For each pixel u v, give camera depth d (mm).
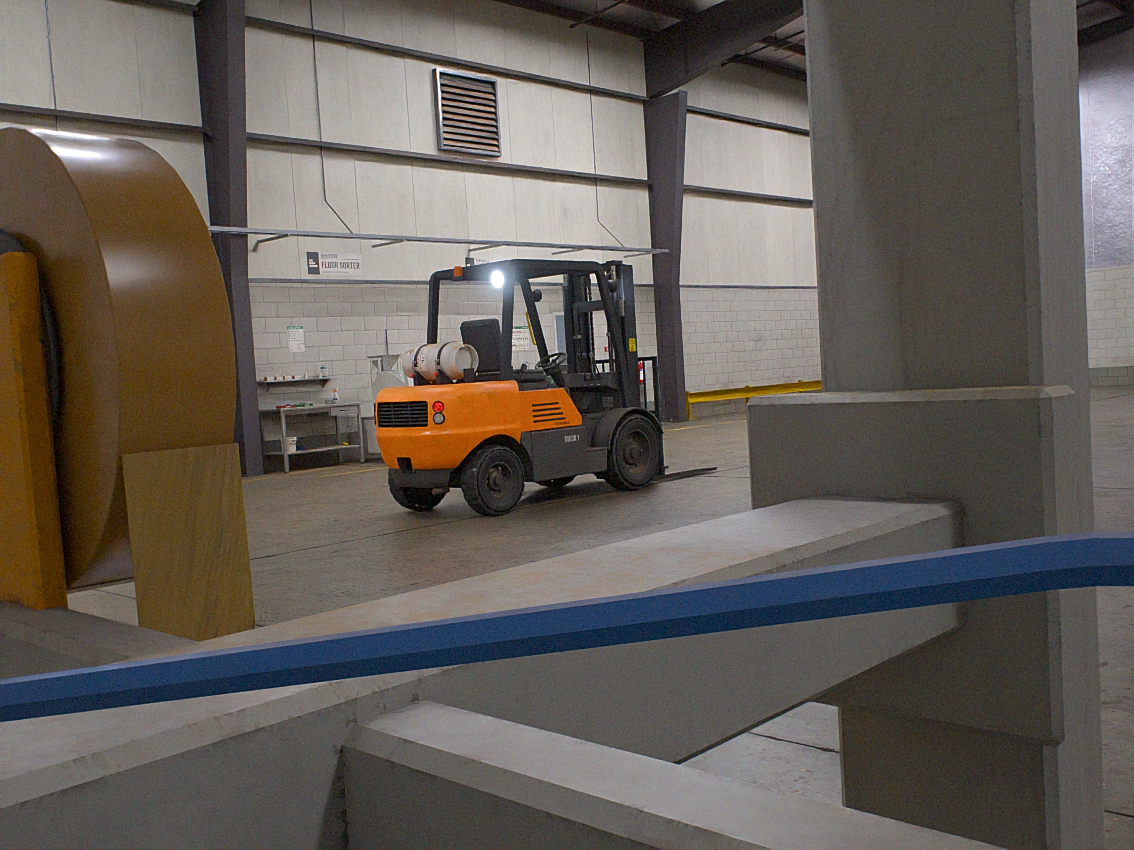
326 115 15999
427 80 17336
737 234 23282
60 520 460
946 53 544
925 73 552
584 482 11335
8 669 416
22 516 442
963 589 121
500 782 231
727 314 23019
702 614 127
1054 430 487
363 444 15990
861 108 577
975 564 120
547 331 19223
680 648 361
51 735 242
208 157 14653
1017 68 521
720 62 20054
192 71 14519
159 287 426
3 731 247
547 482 10919
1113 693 3695
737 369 23267
